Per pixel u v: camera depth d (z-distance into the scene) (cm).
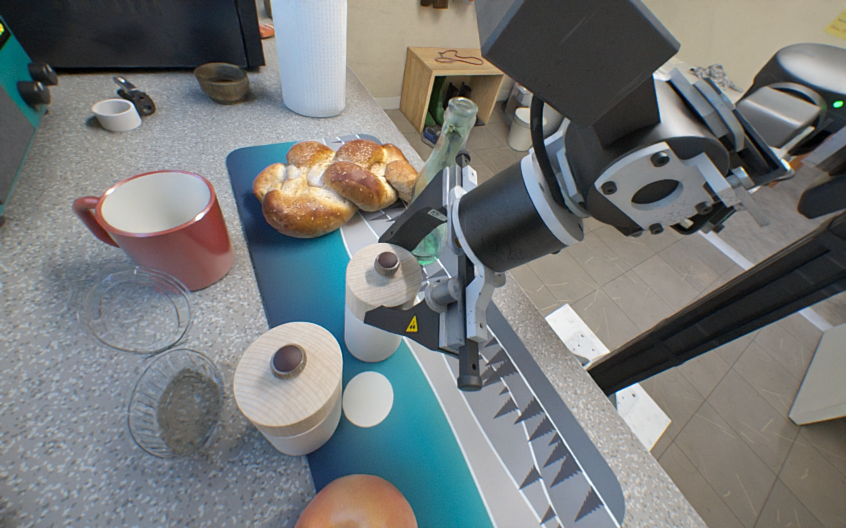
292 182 37.7
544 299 155.3
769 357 163.4
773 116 31.0
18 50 38.1
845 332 169.1
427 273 39.7
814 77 32.7
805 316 191.4
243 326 31.1
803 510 117.5
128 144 43.1
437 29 216.4
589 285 168.3
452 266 41.3
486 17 9.3
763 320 43.4
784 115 30.7
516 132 235.9
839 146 32.9
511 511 25.9
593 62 8.8
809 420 135.8
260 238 37.6
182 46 53.7
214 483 23.4
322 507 19.2
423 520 24.4
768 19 174.5
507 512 25.8
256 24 56.7
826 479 127.4
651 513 28.4
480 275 18.3
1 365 25.1
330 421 22.6
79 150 40.6
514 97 262.4
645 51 8.5
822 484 125.6
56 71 49.6
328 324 32.7
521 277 161.3
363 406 28.5
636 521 27.8
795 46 36.0
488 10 9.4
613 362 66.3
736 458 124.7
